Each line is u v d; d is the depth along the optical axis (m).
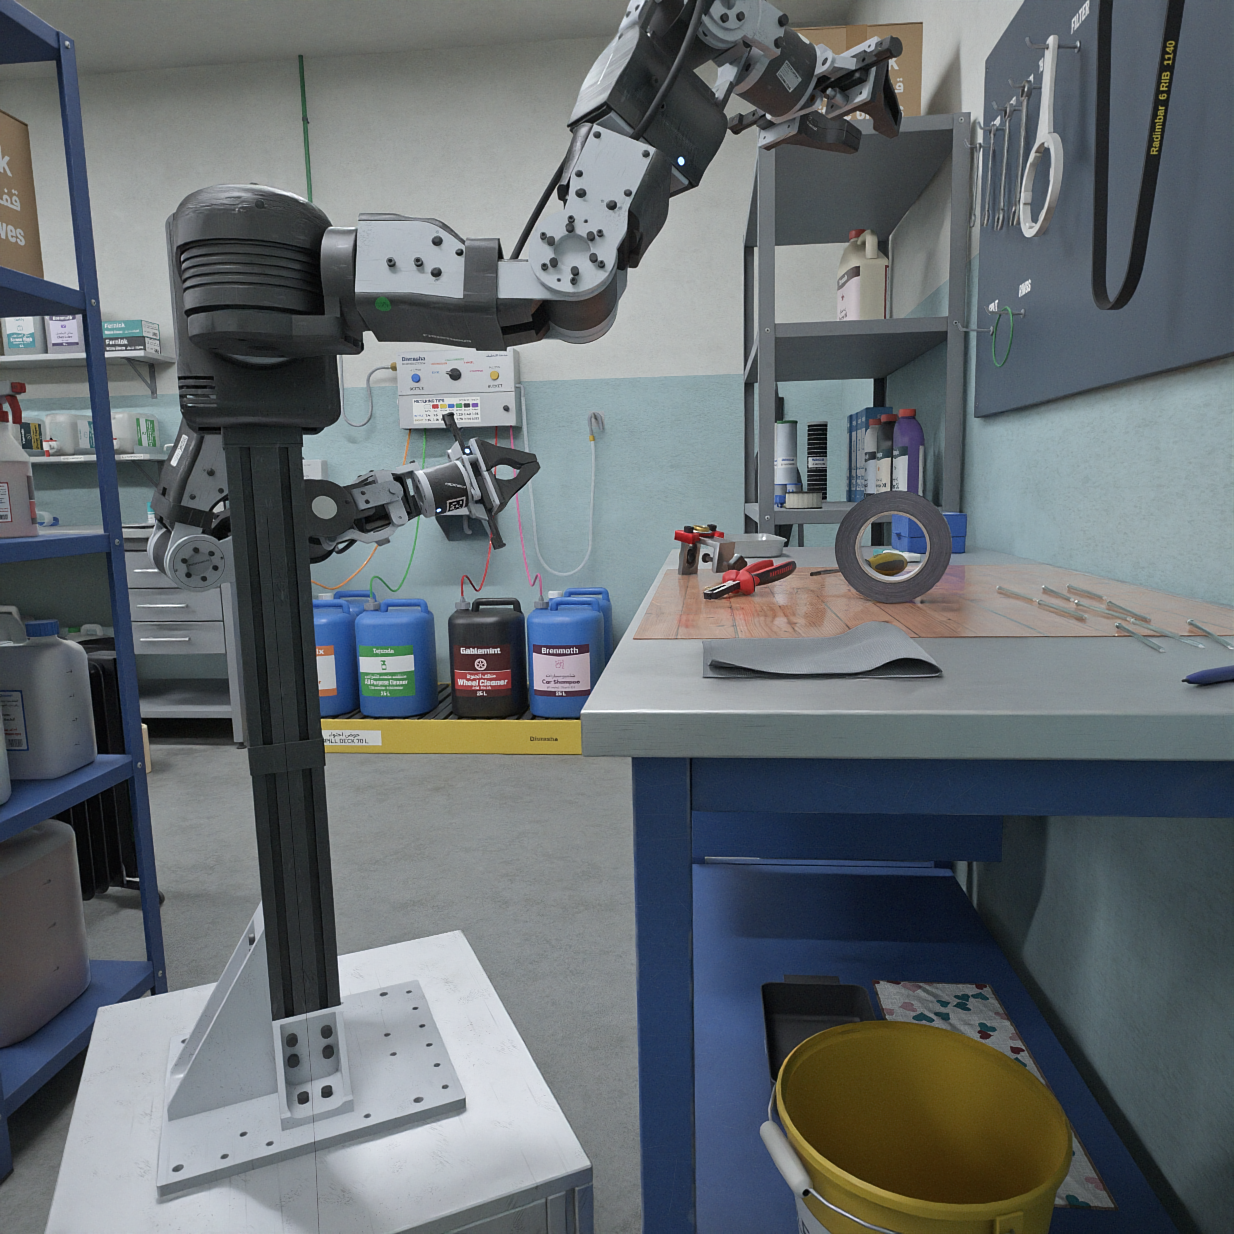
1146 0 1.151
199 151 4.048
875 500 1.048
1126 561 1.263
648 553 4.106
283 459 0.775
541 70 3.859
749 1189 1.121
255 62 3.970
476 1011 0.968
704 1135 1.216
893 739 0.570
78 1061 1.669
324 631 3.590
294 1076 0.825
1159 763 0.593
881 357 2.415
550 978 1.915
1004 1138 0.959
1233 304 0.966
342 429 4.163
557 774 3.280
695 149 0.636
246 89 3.990
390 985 1.004
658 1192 0.664
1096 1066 1.377
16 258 1.473
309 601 0.788
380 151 3.971
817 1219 0.858
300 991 0.826
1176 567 1.128
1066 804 0.603
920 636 0.829
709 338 3.947
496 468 4.014
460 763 3.439
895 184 2.308
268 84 3.978
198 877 2.463
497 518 4.151
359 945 2.073
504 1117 0.803
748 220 2.593
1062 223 1.428
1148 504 1.198
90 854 2.188
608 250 0.590
